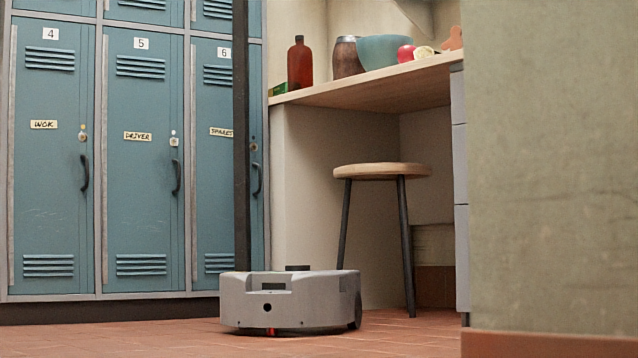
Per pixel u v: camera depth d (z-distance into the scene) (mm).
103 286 2811
